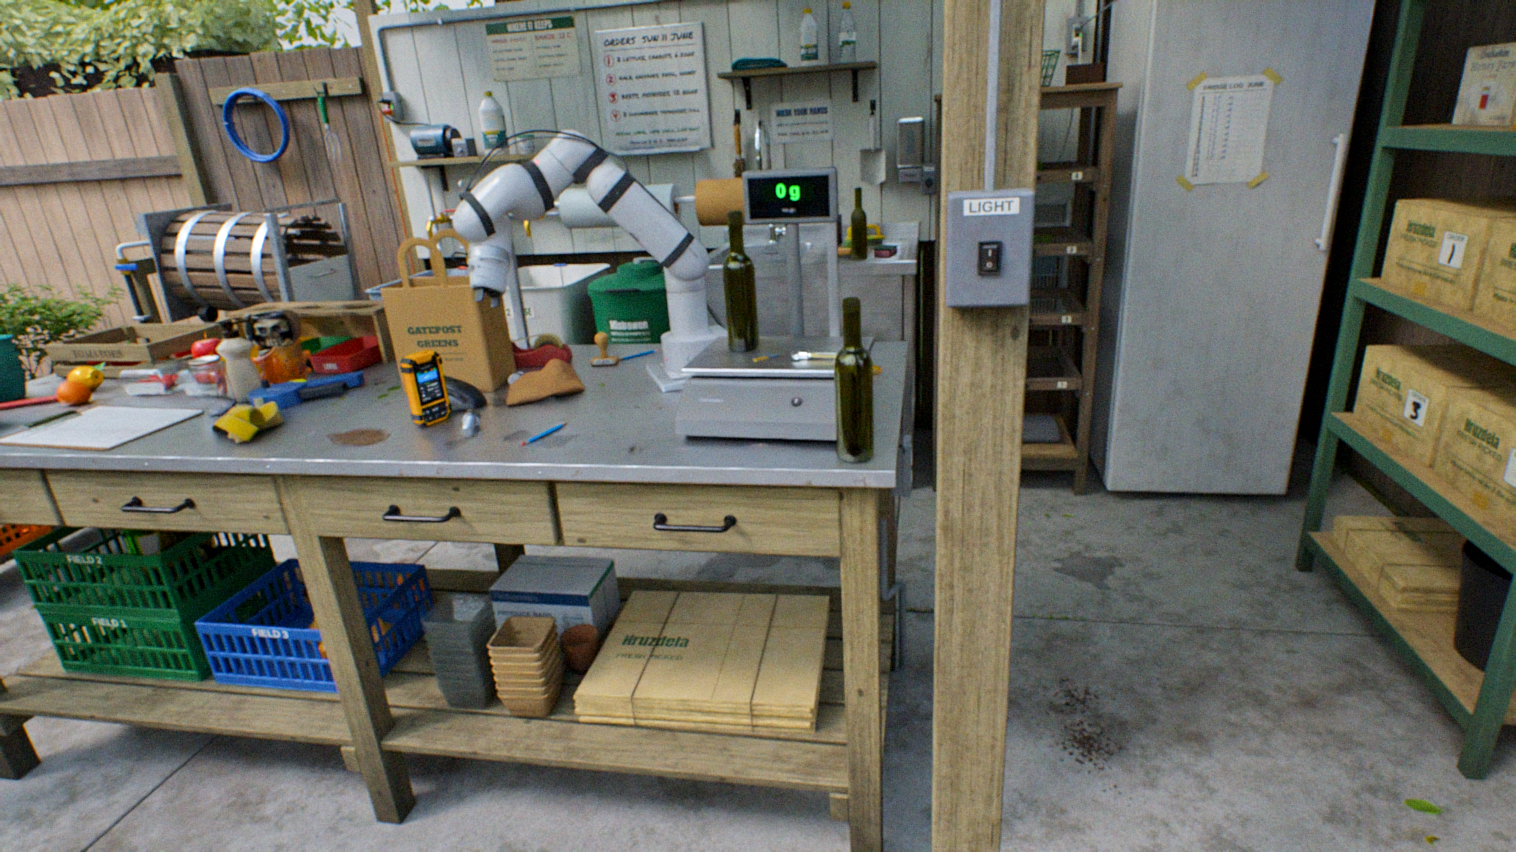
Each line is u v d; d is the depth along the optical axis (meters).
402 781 1.775
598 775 1.875
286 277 3.410
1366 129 3.003
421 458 1.397
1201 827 1.643
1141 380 2.828
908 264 2.864
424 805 1.821
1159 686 2.045
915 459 3.479
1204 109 2.501
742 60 3.171
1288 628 2.233
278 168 3.944
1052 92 2.602
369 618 1.858
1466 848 1.562
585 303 3.420
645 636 1.879
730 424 1.364
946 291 0.804
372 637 1.871
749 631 1.872
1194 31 2.435
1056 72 3.115
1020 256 0.776
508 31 3.430
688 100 3.389
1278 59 2.421
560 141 1.523
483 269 1.521
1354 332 2.222
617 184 1.472
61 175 4.180
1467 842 1.574
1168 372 2.801
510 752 1.650
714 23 3.275
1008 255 0.777
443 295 1.673
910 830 1.679
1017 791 1.758
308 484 1.476
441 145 3.503
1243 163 2.533
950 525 0.928
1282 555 2.585
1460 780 1.715
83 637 1.955
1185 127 2.529
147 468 1.497
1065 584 2.504
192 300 3.608
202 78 3.850
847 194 3.417
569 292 3.260
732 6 3.240
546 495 1.390
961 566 0.944
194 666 1.918
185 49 4.474
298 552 1.545
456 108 3.591
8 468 1.602
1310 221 2.558
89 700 1.894
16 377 1.904
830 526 1.311
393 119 3.617
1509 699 1.637
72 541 3.218
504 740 1.684
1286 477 2.855
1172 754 1.830
